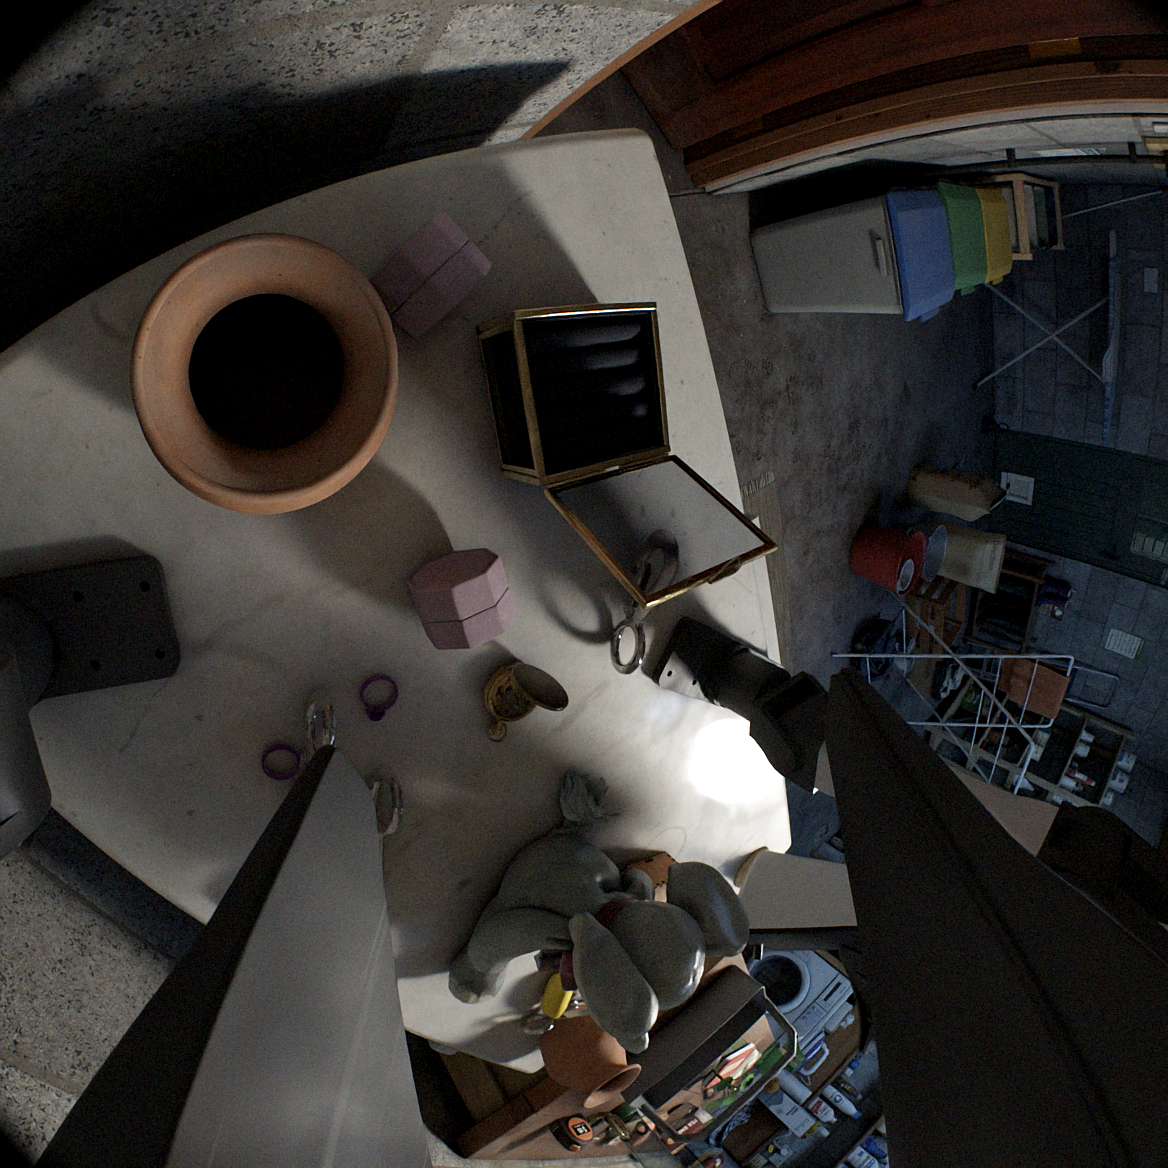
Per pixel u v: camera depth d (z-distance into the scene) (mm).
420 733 358
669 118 1046
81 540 194
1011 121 611
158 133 152
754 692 478
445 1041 487
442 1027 475
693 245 1298
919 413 2365
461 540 333
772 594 2003
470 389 304
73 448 179
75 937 301
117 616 209
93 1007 265
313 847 51
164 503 218
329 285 151
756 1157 2109
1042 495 3118
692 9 260
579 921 335
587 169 290
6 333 213
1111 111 444
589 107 982
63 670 194
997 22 433
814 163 984
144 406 125
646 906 378
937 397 2454
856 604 2498
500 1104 677
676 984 334
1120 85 383
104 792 228
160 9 76
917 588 2863
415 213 244
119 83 100
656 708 502
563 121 966
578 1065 535
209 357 205
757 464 1733
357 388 172
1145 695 2975
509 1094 707
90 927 330
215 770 273
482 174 255
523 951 376
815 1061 2490
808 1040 2331
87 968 291
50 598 183
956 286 1282
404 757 356
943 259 1175
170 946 431
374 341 166
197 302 128
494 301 292
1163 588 2562
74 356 165
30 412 158
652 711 500
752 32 722
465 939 451
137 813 244
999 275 1488
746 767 647
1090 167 1093
